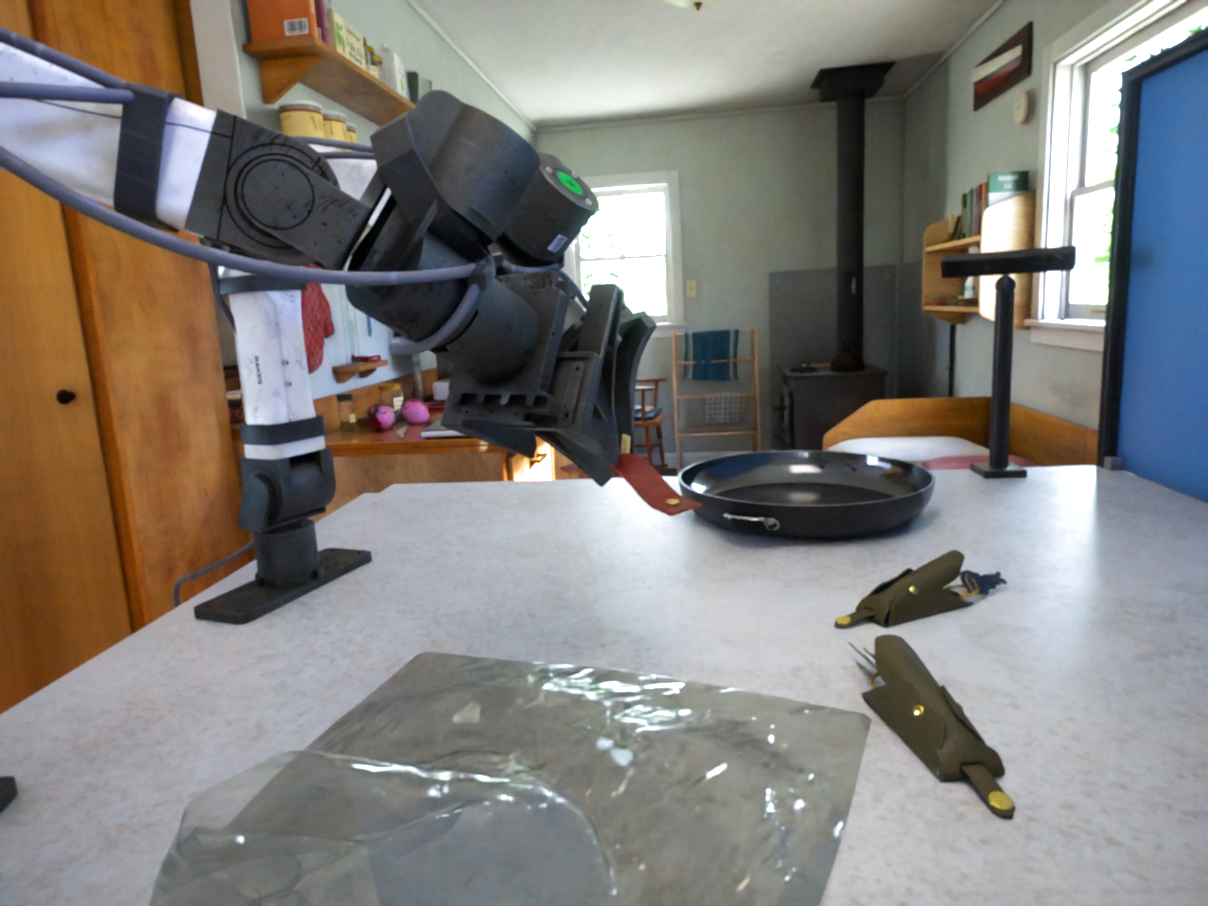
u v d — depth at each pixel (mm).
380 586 825
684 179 5160
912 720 480
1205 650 587
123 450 1634
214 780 490
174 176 354
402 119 392
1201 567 752
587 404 462
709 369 5148
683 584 782
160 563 1735
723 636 657
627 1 3129
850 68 4223
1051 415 2966
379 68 2452
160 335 1756
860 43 3824
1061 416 2884
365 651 667
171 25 1823
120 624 1681
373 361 2413
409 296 393
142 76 1722
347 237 374
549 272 492
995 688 548
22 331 1586
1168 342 1027
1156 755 462
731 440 5430
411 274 378
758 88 4549
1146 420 1081
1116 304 1120
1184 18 2264
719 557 858
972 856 389
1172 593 694
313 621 739
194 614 763
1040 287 3000
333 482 820
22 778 504
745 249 5186
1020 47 3104
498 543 954
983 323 3651
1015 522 924
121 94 334
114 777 499
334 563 878
